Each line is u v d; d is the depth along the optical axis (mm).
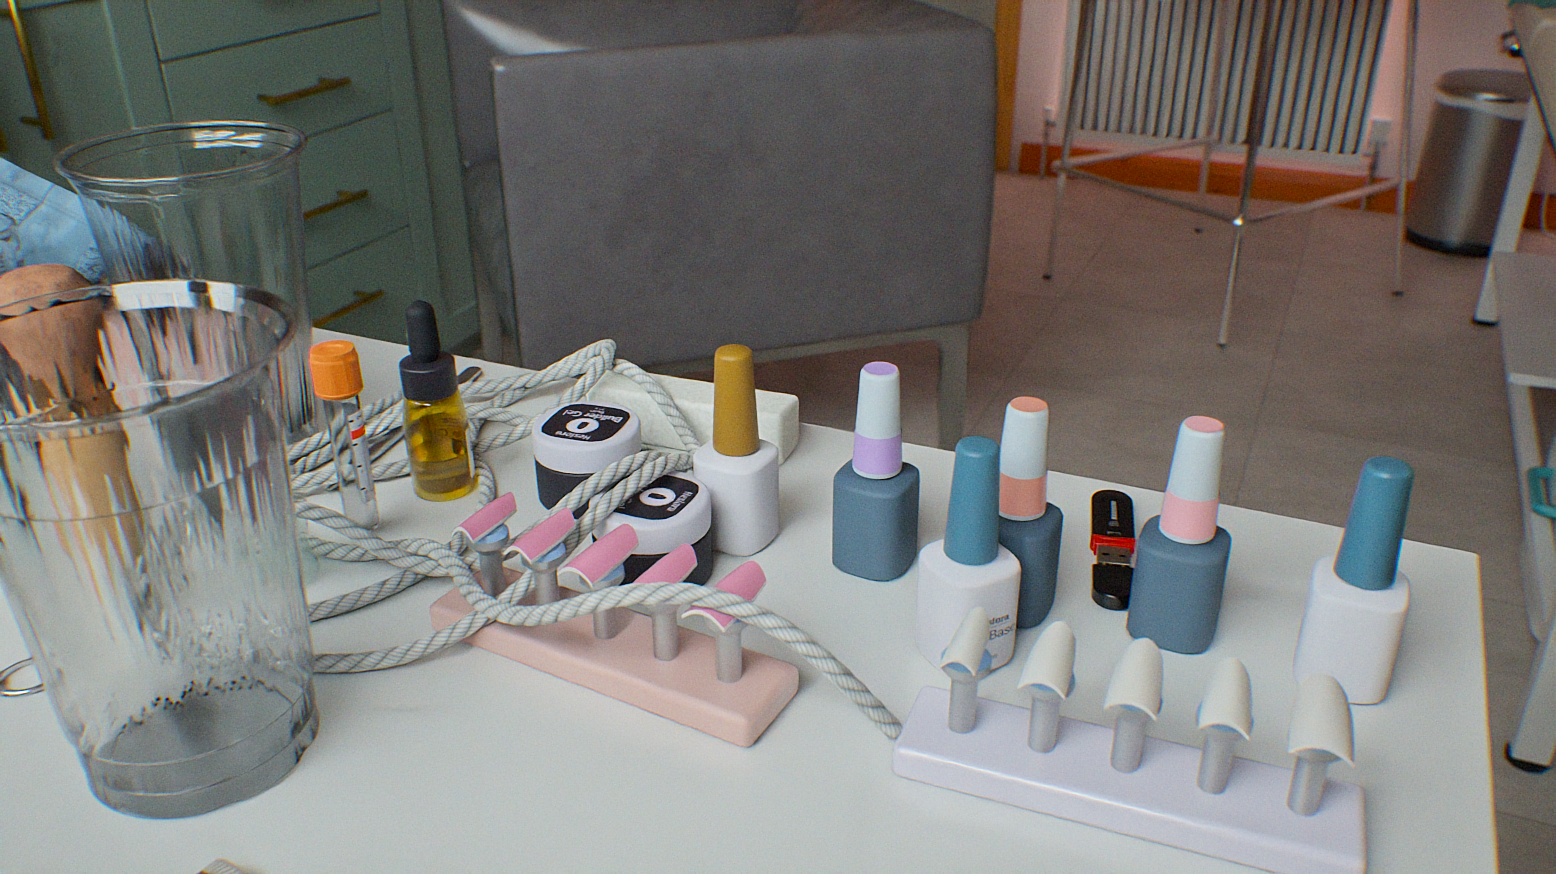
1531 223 3254
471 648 442
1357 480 2101
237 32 1841
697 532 459
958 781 374
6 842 362
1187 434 410
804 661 434
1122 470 2137
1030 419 421
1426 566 484
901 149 1768
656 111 1643
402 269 2263
